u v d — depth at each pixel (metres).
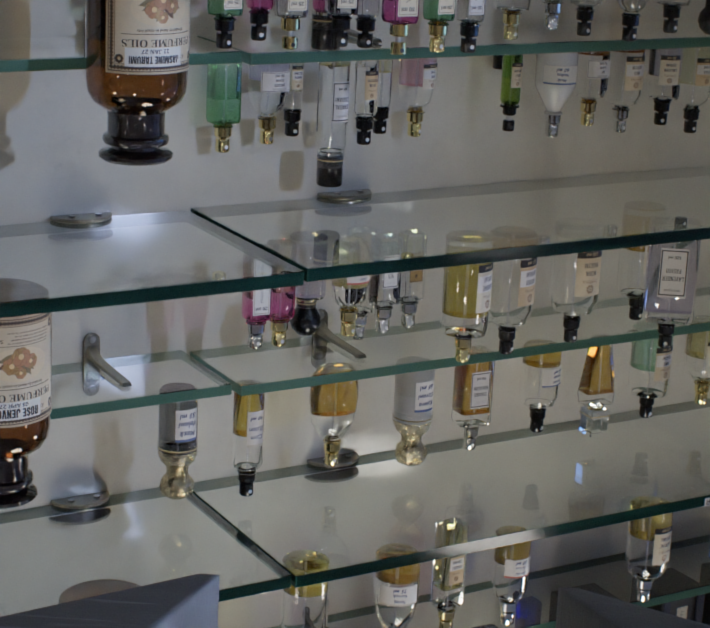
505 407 2.103
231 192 1.848
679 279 1.932
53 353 1.795
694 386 2.247
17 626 0.107
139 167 1.789
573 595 0.130
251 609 1.997
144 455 1.877
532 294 1.859
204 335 1.876
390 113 1.920
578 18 1.842
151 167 1.796
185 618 0.120
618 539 2.250
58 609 0.114
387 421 2.023
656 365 2.069
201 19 1.781
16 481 1.593
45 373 1.569
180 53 1.548
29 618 0.110
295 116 1.835
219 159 1.832
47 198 1.749
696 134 2.141
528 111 2.010
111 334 1.822
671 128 2.120
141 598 0.120
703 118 2.140
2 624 0.107
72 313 1.794
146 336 1.842
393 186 1.946
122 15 1.516
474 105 1.971
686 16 2.087
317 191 1.899
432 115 1.947
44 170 1.740
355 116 1.899
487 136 1.990
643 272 1.995
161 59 1.533
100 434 1.845
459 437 2.081
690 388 2.244
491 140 1.995
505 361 2.086
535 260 1.851
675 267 1.929
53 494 1.836
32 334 1.543
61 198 1.756
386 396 2.014
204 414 1.901
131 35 1.520
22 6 1.686
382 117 1.871
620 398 2.190
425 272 1.996
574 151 2.056
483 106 1.977
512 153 2.013
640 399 2.103
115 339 1.825
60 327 1.791
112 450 1.857
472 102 1.969
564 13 1.999
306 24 1.841
